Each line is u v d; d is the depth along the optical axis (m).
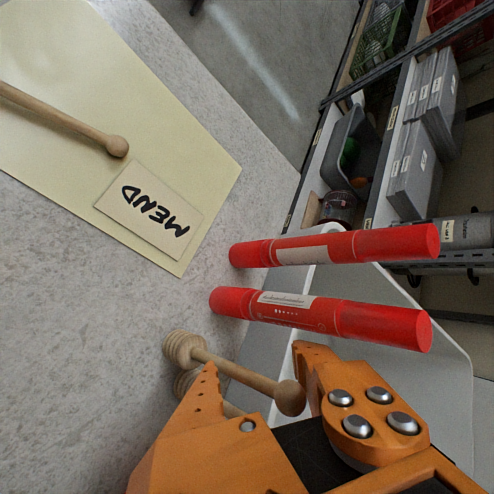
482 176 1.368
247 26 1.457
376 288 0.420
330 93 1.941
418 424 0.062
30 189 0.144
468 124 1.574
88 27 0.168
